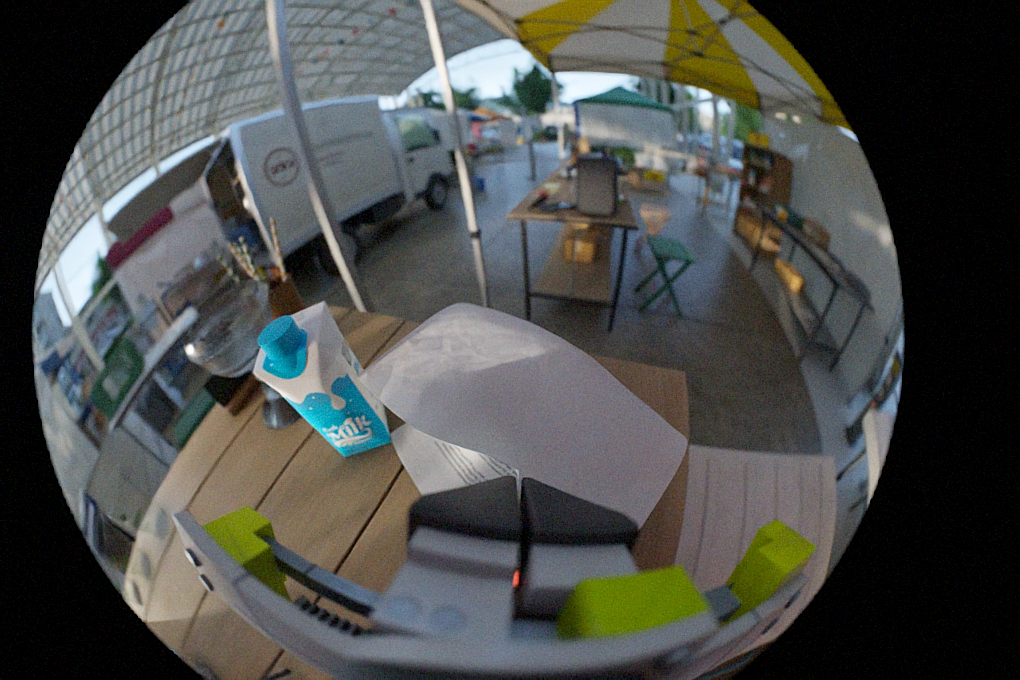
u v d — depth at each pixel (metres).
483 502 0.064
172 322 2.623
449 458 0.219
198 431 0.272
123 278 1.587
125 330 3.894
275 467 0.227
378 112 2.391
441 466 0.215
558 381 0.148
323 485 0.210
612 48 1.553
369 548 0.163
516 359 0.159
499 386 0.150
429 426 0.123
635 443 0.125
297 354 0.150
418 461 0.222
